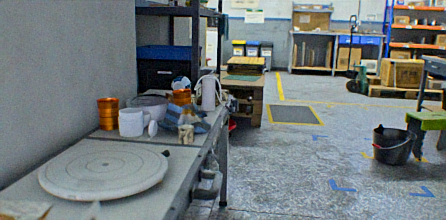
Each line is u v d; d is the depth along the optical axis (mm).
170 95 1507
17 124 866
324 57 7628
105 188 700
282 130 3456
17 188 754
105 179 740
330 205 2028
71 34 1090
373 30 7340
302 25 7495
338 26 7430
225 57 7959
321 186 2269
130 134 1117
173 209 703
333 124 3708
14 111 852
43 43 952
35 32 914
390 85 5277
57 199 715
